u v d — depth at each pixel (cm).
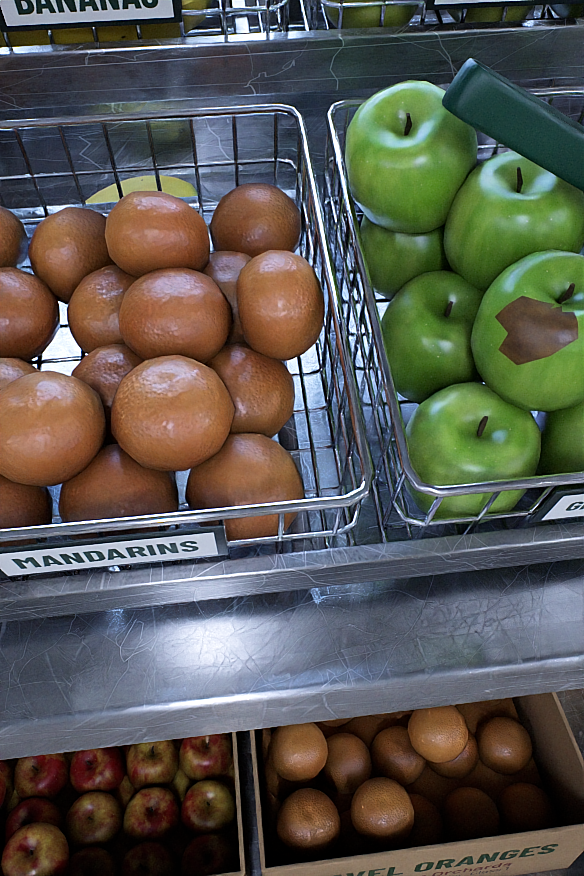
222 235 43.5
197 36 43.3
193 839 85.0
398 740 92.1
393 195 36.1
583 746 99.0
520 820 85.3
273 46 43.5
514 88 31.2
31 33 42.8
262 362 37.8
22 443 31.8
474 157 36.4
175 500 35.9
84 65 43.1
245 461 34.7
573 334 30.5
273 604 38.6
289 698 35.1
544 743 91.2
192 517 30.0
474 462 33.1
